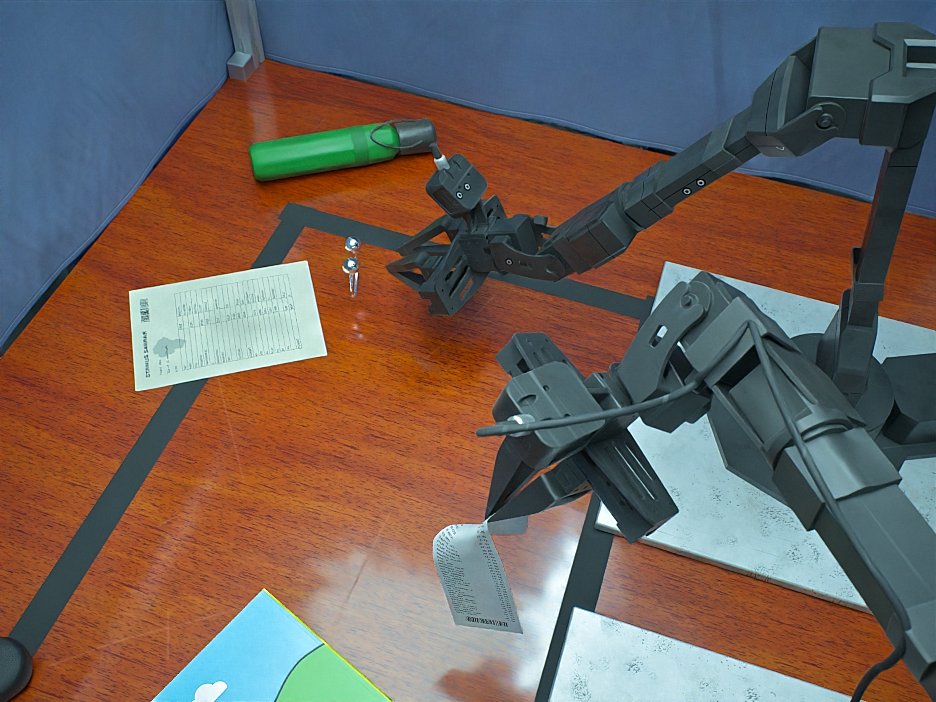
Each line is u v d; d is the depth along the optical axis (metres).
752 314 0.475
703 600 0.849
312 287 1.064
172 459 0.919
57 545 0.858
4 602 0.823
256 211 1.137
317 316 1.038
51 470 0.906
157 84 1.143
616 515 0.547
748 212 1.169
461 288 0.910
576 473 0.561
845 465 0.433
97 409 0.951
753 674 0.795
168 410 0.954
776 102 0.659
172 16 1.132
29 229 0.989
